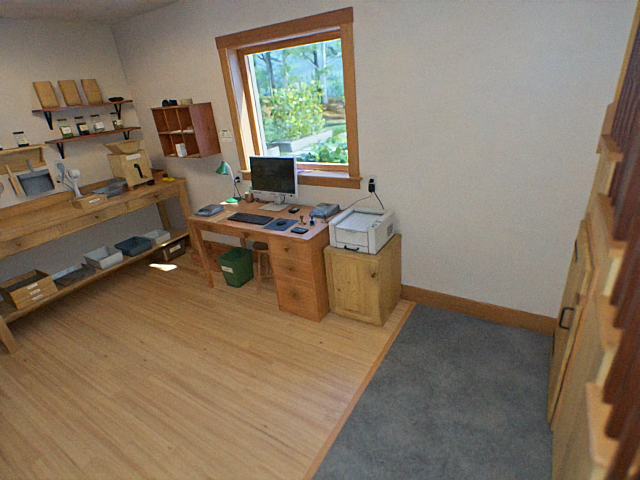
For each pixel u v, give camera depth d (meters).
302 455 1.758
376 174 2.574
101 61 3.470
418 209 2.507
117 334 2.826
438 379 2.106
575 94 1.788
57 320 3.099
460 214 2.358
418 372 2.169
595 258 1.417
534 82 1.858
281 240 2.552
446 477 1.598
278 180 2.934
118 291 3.469
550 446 1.679
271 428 1.914
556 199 2.021
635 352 0.823
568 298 1.790
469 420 1.843
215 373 2.329
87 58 3.364
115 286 3.569
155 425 2.004
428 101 2.179
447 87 2.090
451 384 2.063
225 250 3.889
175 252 4.008
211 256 3.974
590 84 1.742
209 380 2.278
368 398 2.030
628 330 0.919
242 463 1.751
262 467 1.722
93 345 2.727
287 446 1.810
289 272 2.647
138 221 4.047
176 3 2.929
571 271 1.864
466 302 2.581
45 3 2.576
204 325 2.823
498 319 2.498
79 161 3.441
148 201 3.499
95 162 3.565
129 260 3.495
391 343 2.422
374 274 2.354
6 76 2.892
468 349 2.304
